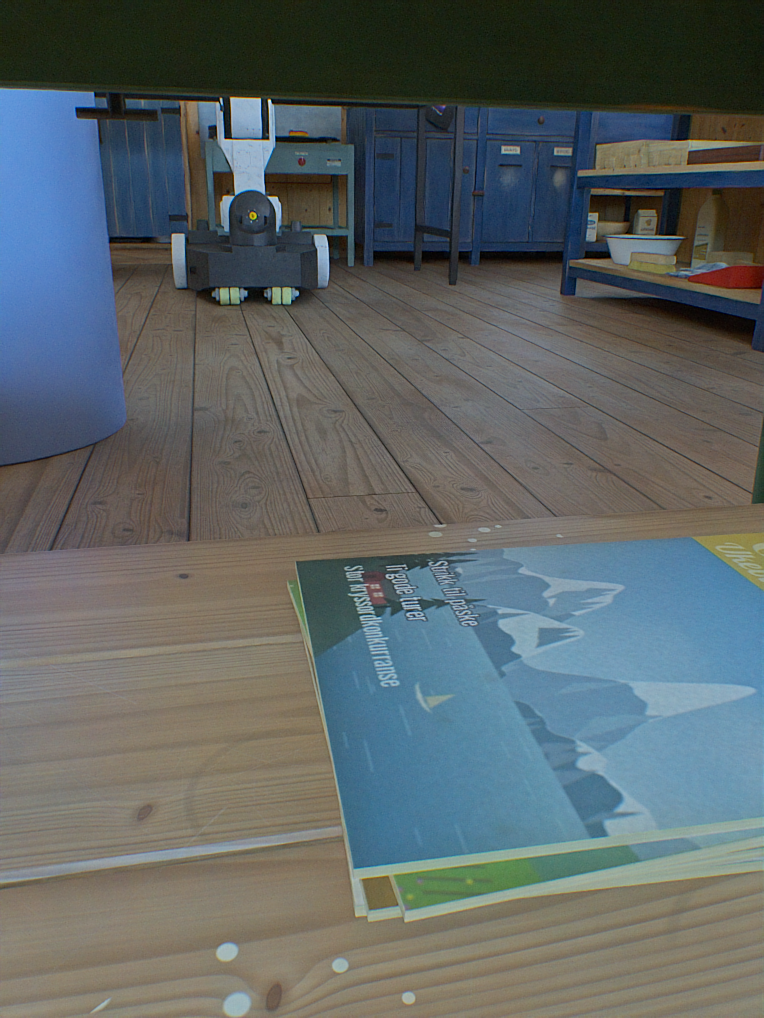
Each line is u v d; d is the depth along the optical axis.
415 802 0.258
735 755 0.282
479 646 0.348
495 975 0.219
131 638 0.380
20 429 1.105
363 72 0.429
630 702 0.311
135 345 1.986
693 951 0.227
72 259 1.114
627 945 0.228
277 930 0.231
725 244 2.830
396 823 0.249
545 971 0.220
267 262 2.627
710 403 1.508
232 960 0.222
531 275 3.872
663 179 2.406
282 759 0.301
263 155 2.896
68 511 0.956
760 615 0.377
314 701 0.336
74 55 0.400
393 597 0.389
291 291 2.711
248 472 1.098
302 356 1.879
